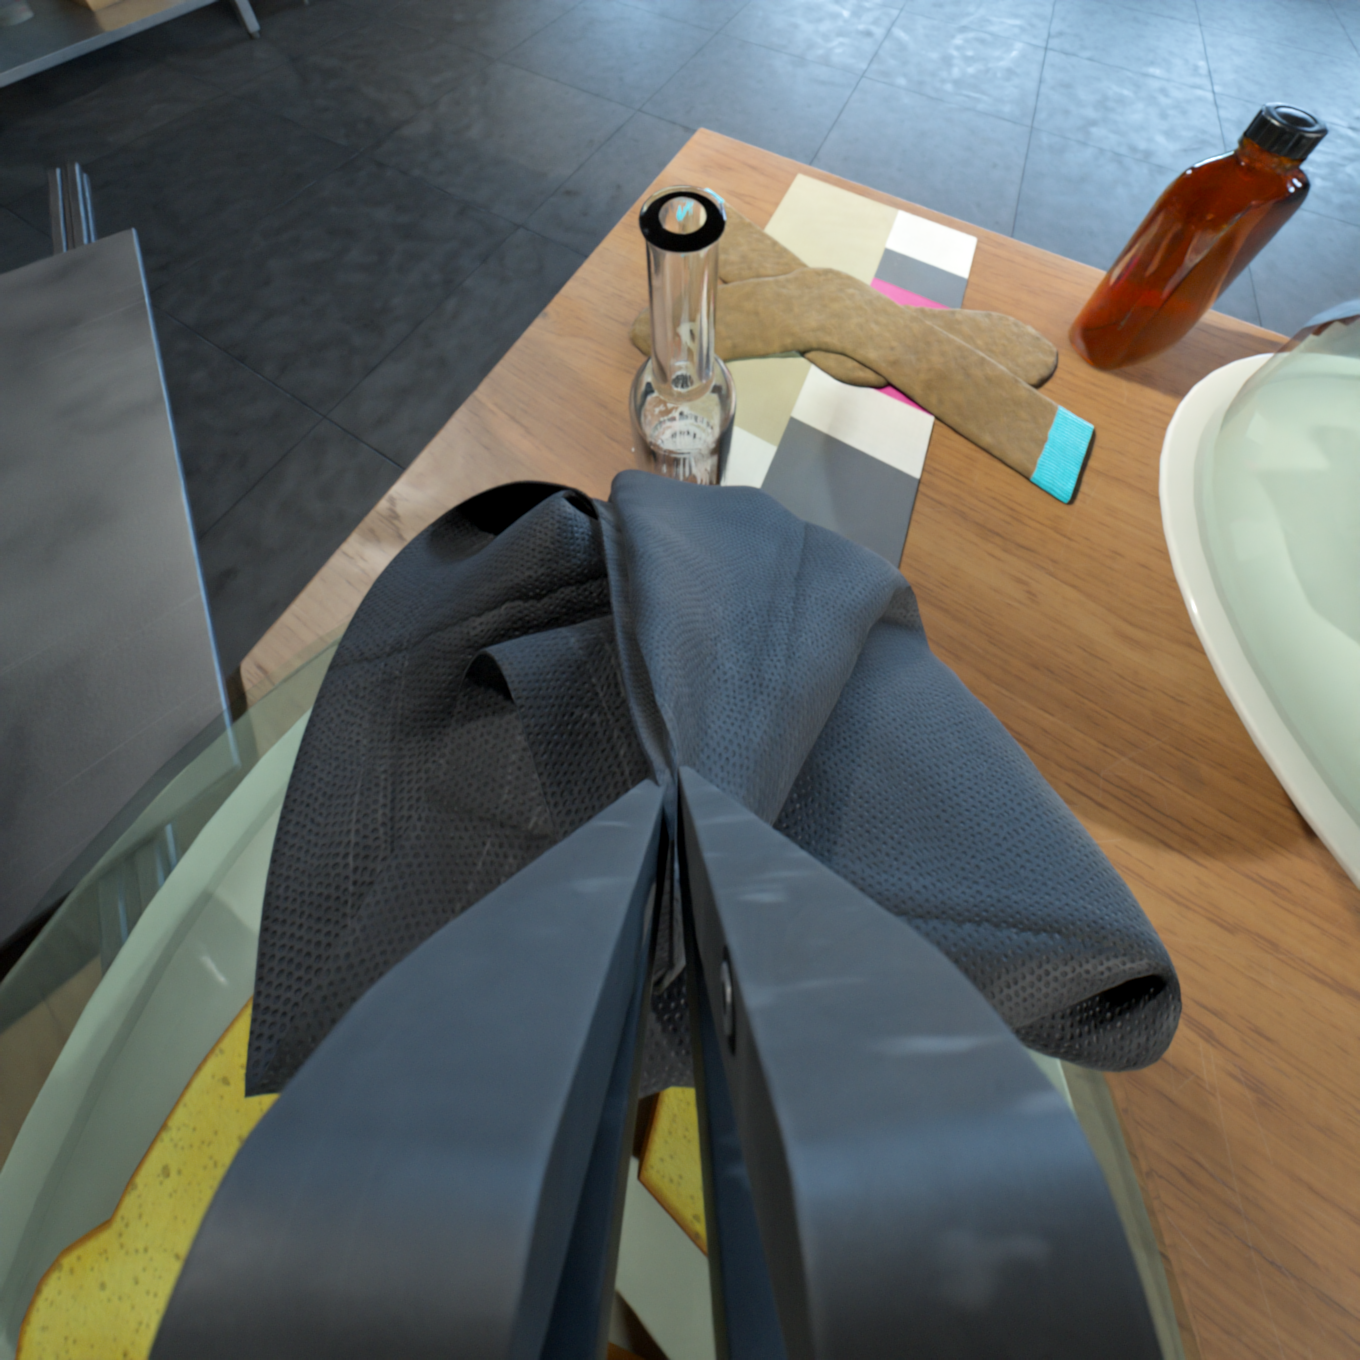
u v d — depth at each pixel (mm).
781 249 532
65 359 406
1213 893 276
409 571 181
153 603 312
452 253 1651
